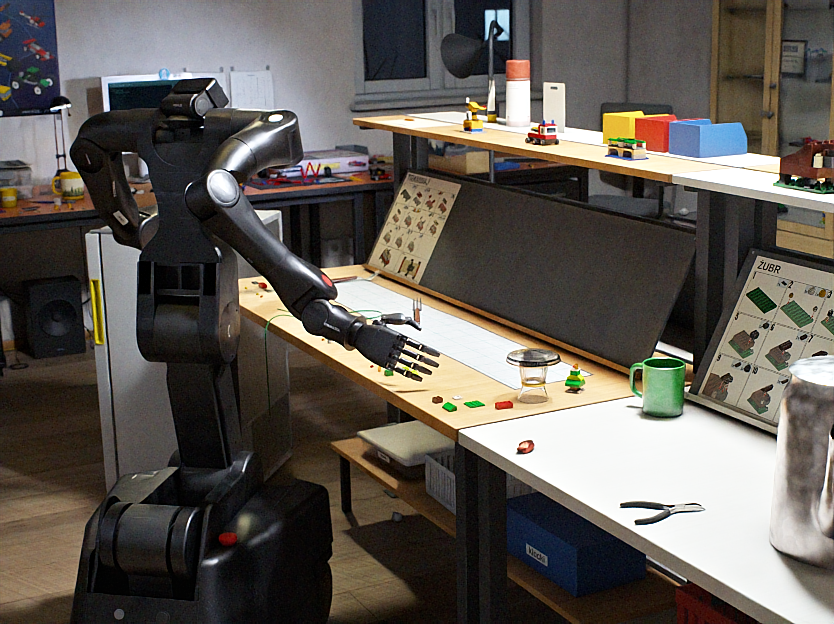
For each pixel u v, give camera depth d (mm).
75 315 5839
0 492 4223
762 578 1801
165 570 2778
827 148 2294
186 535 2758
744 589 1769
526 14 7017
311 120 6439
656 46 6973
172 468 3129
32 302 5740
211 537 2822
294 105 6384
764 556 1871
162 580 2814
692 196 6862
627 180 7356
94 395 5249
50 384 5413
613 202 6767
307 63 6372
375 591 3463
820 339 2361
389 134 6647
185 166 2905
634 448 2325
